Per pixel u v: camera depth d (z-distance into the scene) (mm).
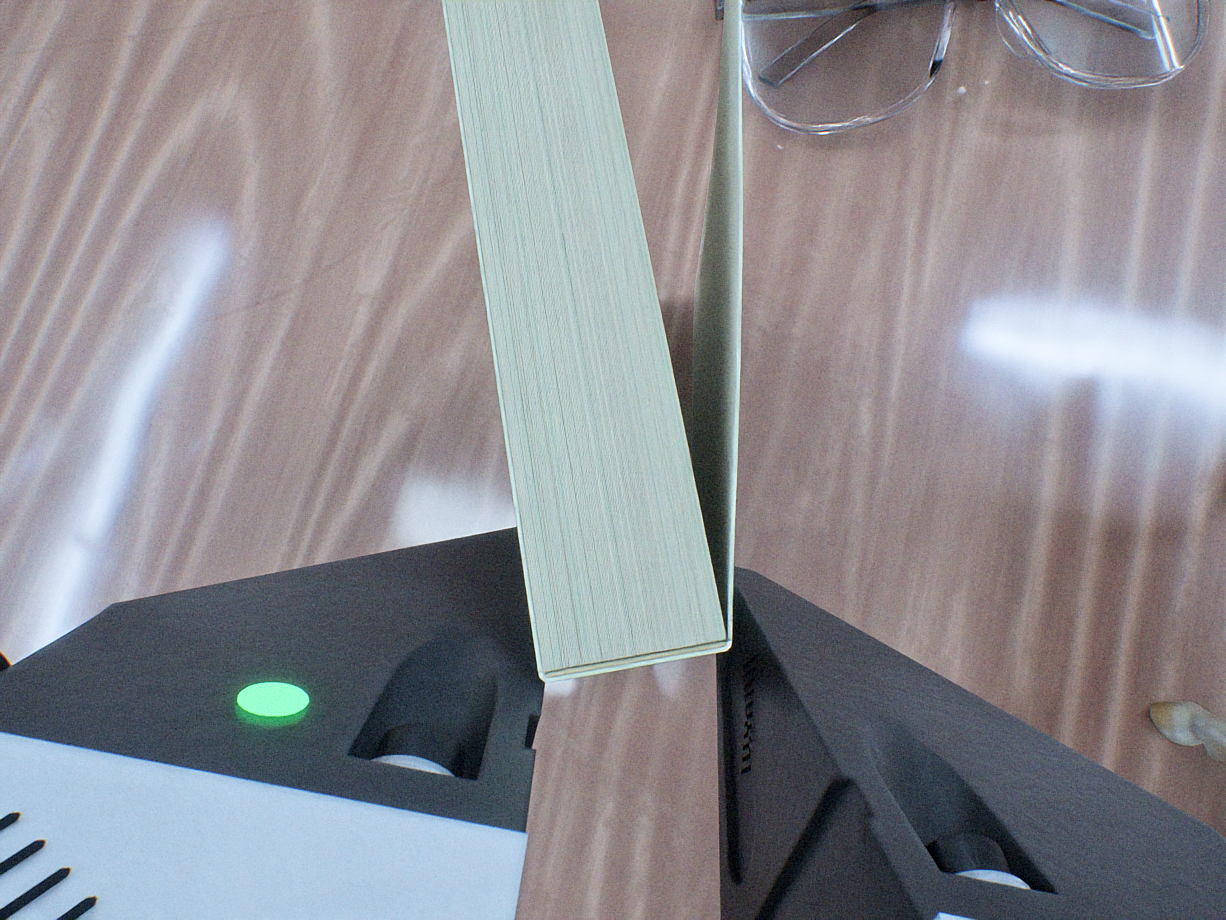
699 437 182
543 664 59
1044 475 223
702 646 60
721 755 88
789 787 66
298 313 251
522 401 64
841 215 246
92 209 266
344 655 57
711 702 215
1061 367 230
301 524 235
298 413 244
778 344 237
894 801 55
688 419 234
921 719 70
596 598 60
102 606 234
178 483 241
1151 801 64
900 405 230
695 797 210
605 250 67
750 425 232
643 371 64
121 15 284
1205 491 219
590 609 60
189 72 276
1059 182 243
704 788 210
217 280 256
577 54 72
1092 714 208
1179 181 240
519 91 71
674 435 63
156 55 279
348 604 66
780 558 223
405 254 253
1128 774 204
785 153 252
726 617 62
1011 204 242
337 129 266
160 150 269
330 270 254
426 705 58
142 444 245
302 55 274
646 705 216
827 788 59
